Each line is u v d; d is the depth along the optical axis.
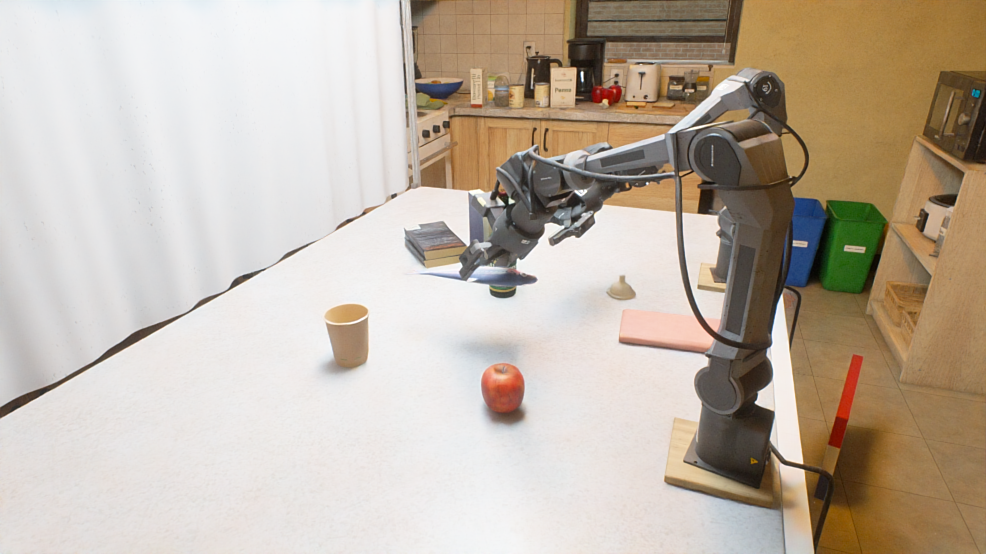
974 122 2.032
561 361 1.041
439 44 3.643
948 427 2.119
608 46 9.943
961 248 2.119
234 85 1.277
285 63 1.416
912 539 1.682
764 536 0.695
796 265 3.126
